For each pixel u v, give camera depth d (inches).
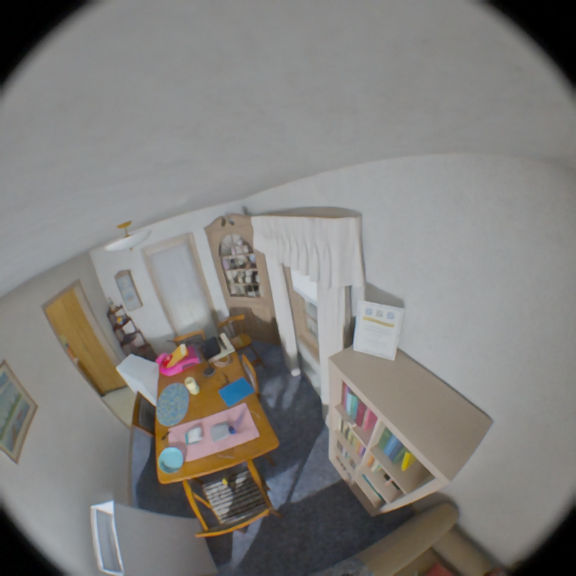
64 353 49.91
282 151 18.91
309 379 103.73
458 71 2.47
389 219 30.56
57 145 2.96
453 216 19.69
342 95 7.01
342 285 40.78
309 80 5.59
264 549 32.61
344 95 7.00
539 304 10.72
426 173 20.72
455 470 13.71
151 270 111.03
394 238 31.04
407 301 32.46
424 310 29.25
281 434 79.55
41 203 5.86
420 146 15.77
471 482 18.08
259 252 109.37
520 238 11.76
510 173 9.99
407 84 4.87
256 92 6.25
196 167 17.63
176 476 39.73
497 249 15.16
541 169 6.00
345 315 46.49
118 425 68.15
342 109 8.85
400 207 27.49
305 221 43.70
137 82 2.87
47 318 43.43
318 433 77.45
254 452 48.58
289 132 12.91
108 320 98.19
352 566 15.86
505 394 15.45
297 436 77.65
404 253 30.09
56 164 4.01
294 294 89.69
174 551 19.74
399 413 24.85
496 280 16.26
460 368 23.72
